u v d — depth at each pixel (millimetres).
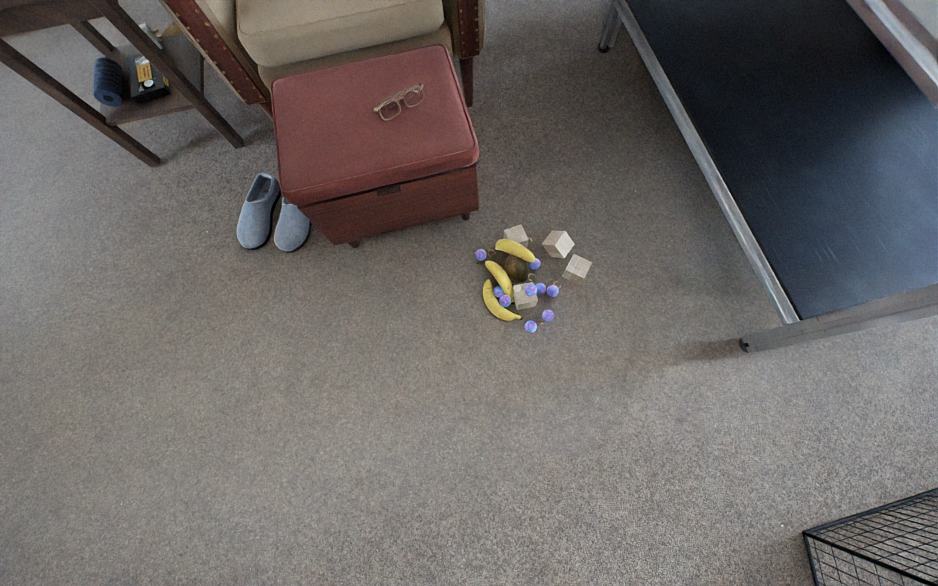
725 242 1139
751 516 899
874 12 571
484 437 972
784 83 1037
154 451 980
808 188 925
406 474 948
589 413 986
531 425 979
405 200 949
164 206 1230
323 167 813
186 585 881
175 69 1020
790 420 968
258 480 951
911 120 986
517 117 1317
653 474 934
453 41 1066
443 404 1002
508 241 1053
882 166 941
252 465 963
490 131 1300
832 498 908
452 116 851
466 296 1102
